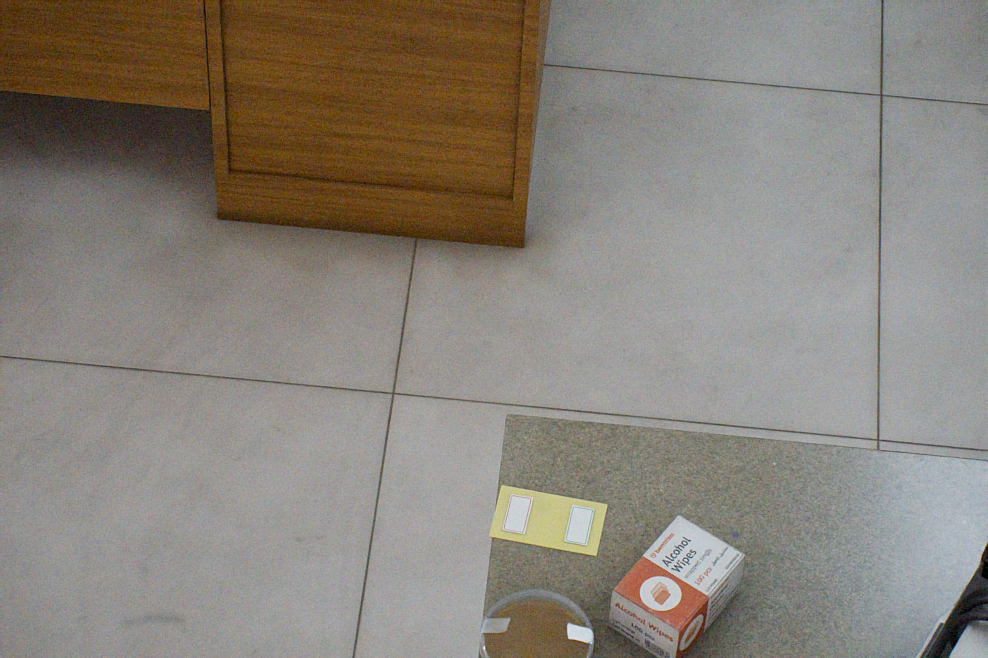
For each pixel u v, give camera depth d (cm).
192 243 368.3
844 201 377.6
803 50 395.8
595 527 236.1
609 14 398.9
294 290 363.9
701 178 379.3
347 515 341.3
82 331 358.1
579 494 238.4
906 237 373.9
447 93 350.6
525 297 364.6
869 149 384.0
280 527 339.8
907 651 229.6
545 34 376.2
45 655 327.0
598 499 238.1
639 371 357.5
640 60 393.3
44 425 348.3
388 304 363.0
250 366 355.5
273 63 349.4
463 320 361.7
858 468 241.3
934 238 374.0
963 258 371.9
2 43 350.3
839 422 353.5
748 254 370.9
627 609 226.6
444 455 347.7
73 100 384.0
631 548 235.0
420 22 341.9
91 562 335.5
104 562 335.6
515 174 359.6
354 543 338.7
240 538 338.5
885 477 240.8
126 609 331.4
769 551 235.4
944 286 368.7
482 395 354.0
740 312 364.4
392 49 345.8
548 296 364.9
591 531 235.9
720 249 371.3
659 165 380.6
